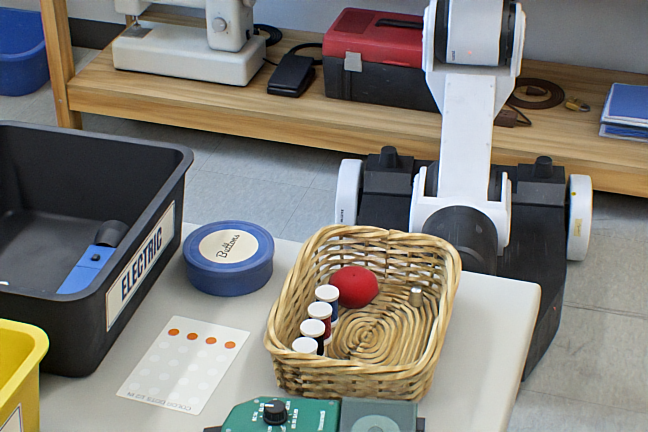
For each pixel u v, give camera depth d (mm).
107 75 3223
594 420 2327
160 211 1421
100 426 1258
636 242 2842
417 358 1342
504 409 1279
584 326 2574
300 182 3078
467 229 2251
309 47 3366
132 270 1369
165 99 3113
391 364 1331
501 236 2357
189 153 1481
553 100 3080
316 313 1339
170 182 1424
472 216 2295
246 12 3127
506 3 2342
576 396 2386
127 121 3357
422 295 1416
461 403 1286
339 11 3430
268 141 3258
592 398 2380
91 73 3233
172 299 1444
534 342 2317
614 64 3263
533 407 2359
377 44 2976
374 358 1341
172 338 1380
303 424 1199
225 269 1429
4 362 1212
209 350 1362
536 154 2868
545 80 3176
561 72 3227
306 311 1416
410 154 2976
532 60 3290
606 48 3245
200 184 3071
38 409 1206
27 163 1565
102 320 1310
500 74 2416
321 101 3091
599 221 2919
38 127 1539
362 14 3112
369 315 1409
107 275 1266
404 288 1453
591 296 2664
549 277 2437
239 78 3135
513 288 1459
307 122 3018
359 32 3018
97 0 3660
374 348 1355
